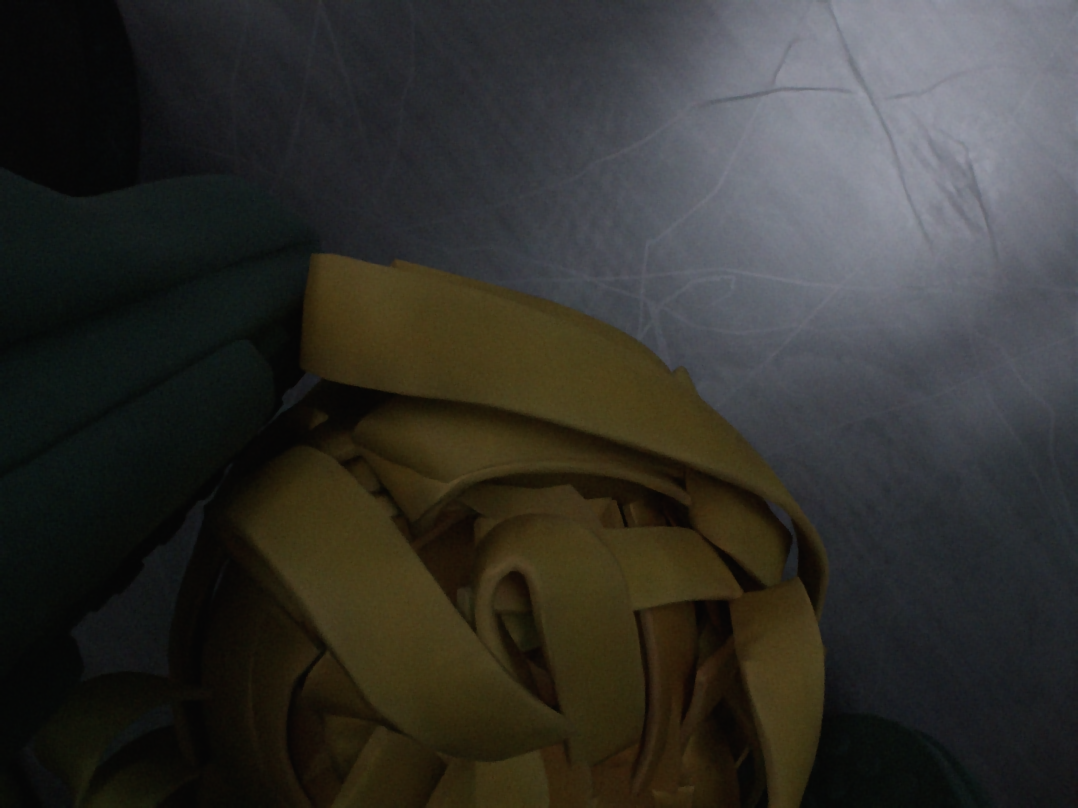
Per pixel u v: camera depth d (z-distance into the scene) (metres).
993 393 0.076
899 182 0.073
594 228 0.078
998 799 0.084
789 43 0.072
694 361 0.079
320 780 0.058
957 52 0.070
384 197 0.080
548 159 0.077
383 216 0.081
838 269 0.075
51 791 0.103
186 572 0.059
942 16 0.070
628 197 0.077
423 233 0.081
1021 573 0.079
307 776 0.058
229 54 0.080
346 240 0.082
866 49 0.071
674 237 0.077
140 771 0.059
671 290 0.078
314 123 0.080
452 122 0.078
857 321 0.076
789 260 0.076
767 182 0.075
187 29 0.080
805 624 0.050
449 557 0.056
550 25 0.075
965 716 0.083
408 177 0.080
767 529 0.062
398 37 0.077
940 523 0.079
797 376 0.078
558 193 0.078
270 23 0.078
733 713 0.061
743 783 0.079
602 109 0.076
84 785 0.055
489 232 0.080
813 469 0.080
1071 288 0.073
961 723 0.083
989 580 0.079
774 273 0.076
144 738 0.062
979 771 0.084
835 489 0.080
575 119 0.076
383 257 0.082
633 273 0.078
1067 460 0.076
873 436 0.078
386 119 0.079
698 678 0.053
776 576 0.066
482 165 0.078
